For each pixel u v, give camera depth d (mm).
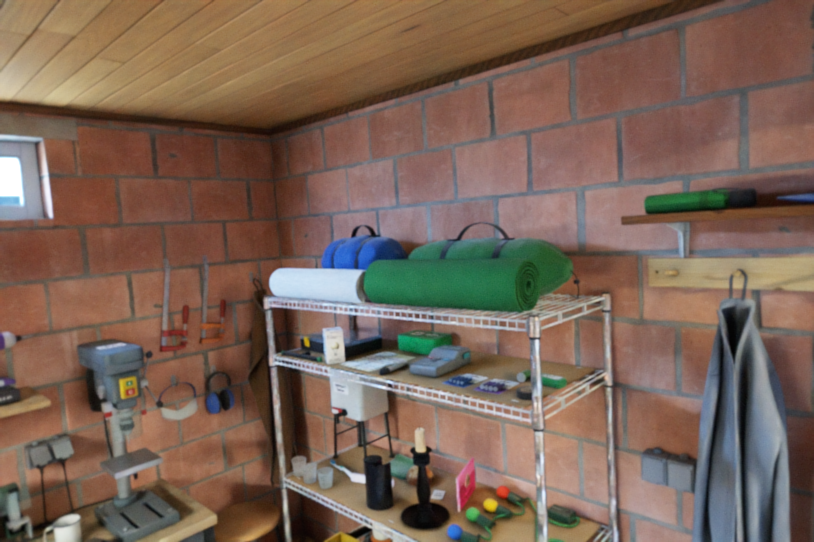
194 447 2465
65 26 1309
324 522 2769
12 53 1466
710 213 1220
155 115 2277
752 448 1264
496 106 1805
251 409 2677
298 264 2686
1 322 1936
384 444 2381
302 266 2664
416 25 1449
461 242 1735
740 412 1299
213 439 2532
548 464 1814
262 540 2732
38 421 2024
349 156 2340
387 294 1666
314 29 1431
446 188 1991
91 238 2145
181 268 2413
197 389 2473
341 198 2406
